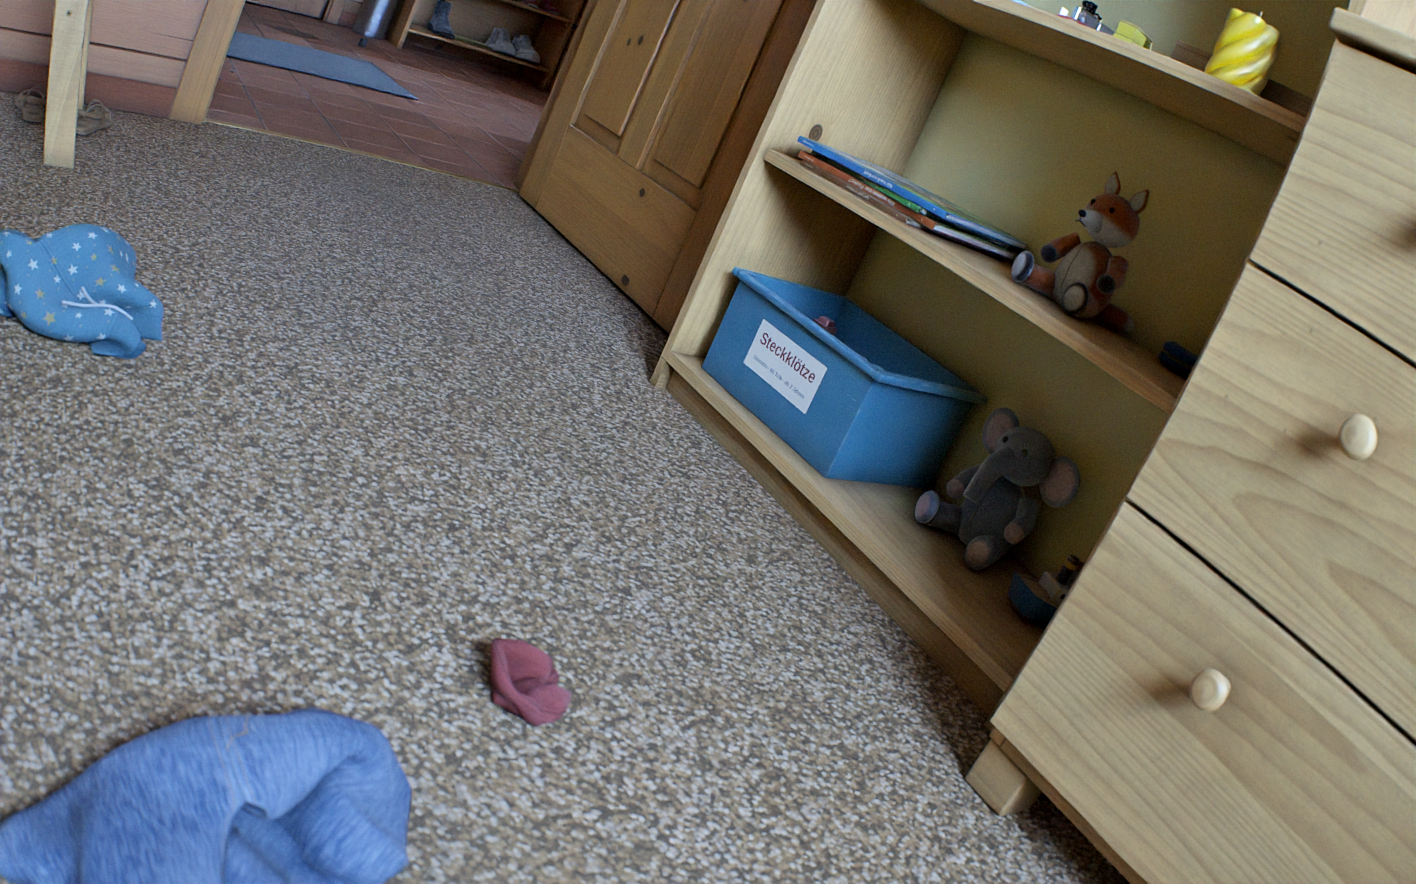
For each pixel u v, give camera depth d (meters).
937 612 1.178
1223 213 1.215
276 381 1.149
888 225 1.317
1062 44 1.213
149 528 0.814
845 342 1.690
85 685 0.627
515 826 0.708
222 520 0.874
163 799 0.520
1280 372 0.758
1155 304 1.292
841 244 1.688
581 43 2.336
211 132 1.986
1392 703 0.645
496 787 0.736
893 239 1.676
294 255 1.532
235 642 0.746
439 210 2.096
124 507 0.821
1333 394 0.718
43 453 0.825
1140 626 0.840
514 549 1.049
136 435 0.924
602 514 1.196
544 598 0.992
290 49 3.270
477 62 4.945
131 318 1.047
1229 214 1.208
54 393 0.915
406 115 2.936
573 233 2.236
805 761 0.922
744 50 1.844
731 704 0.959
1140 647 0.837
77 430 0.882
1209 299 1.228
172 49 1.889
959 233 1.355
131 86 1.871
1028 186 1.472
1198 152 1.248
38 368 0.938
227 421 1.025
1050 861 0.913
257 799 0.541
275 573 0.844
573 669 0.909
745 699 0.976
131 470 0.872
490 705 0.818
